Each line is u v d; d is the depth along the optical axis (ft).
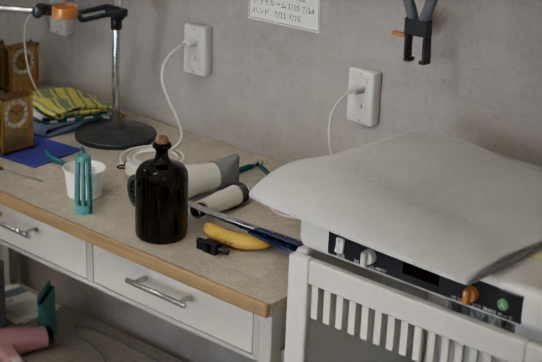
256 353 9.033
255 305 8.568
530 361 7.279
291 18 10.429
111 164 10.680
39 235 10.274
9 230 10.514
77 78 12.246
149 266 9.140
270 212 9.898
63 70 12.348
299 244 9.088
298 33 10.429
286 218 9.806
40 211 9.783
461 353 7.603
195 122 11.392
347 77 10.222
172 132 11.420
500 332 7.383
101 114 11.539
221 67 11.045
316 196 8.038
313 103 10.502
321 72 10.375
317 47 10.341
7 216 10.487
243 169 10.621
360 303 7.983
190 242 9.355
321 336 8.616
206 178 10.016
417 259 7.488
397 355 9.362
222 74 11.057
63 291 13.145
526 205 8.303
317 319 8.534
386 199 8.022
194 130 11.423
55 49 12.353
